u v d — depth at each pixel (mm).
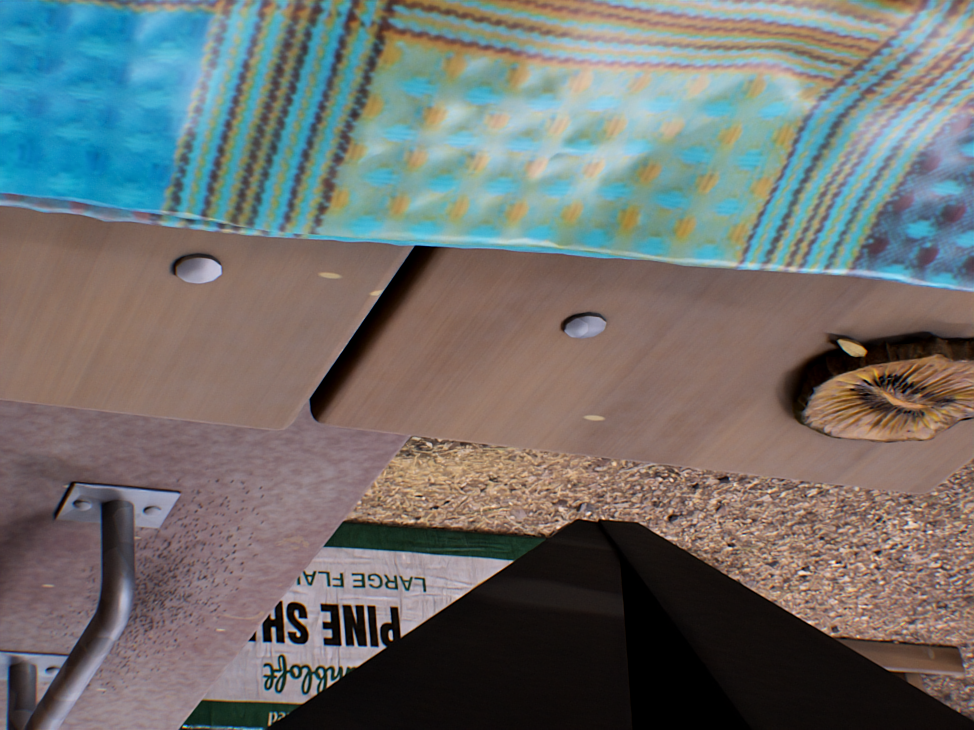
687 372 381
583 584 63
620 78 280
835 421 400
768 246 315
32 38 257
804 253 318
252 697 2234
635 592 65
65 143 276
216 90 272
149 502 649
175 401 367
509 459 2331
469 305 351
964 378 388
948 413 403
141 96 269
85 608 717
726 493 2482
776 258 317
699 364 379
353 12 264
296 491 657
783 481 2471
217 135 279
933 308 371
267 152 282
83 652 650
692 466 417
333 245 329
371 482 659
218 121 277
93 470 628
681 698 59
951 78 288
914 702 56
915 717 55
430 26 266
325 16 265
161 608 725
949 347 380
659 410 393
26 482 630
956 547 2716
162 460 628
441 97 276
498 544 2481
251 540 685
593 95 282
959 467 433
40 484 632
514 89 277
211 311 342
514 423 391
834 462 423
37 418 596
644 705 63
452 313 352
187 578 706
